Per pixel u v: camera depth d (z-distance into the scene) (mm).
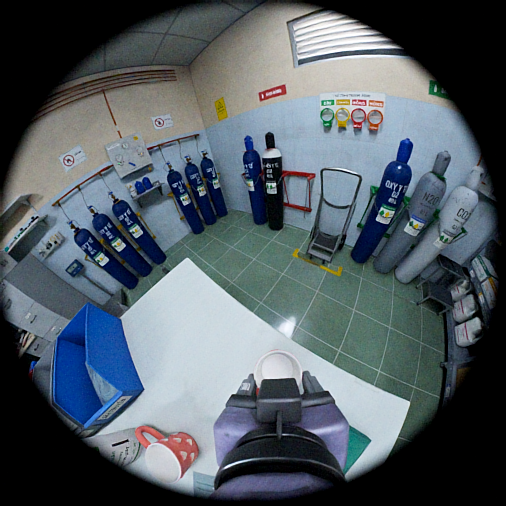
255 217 1953
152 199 1558
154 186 1425
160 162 1417
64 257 795
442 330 402
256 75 730
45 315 400
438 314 501
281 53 465
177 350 221
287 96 782
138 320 278
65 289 774
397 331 632
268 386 73
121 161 962
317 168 1144
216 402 145
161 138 1260
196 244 1979
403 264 861
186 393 156
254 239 1817
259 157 1367
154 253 1641
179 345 229
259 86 817
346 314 899
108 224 1056
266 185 1444
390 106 364
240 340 228
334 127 767
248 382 120
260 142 1330
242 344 221
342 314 911
